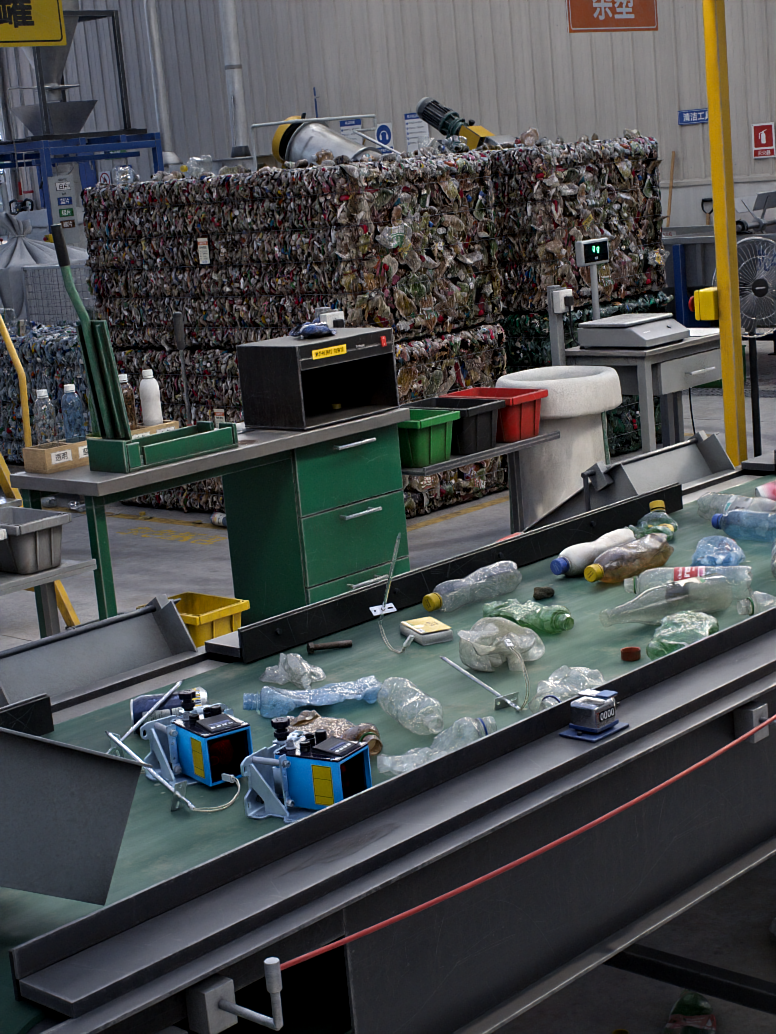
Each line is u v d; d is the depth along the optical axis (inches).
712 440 171.96
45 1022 73.00
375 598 129.58
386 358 234.09
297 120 568.54
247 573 233.62
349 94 720.89
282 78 744.55
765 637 112.22
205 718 98.12
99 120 830.27
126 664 122.60
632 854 98.08
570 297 278.17
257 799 93.02
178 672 120.88
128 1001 72.18
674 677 105.75
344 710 109.15
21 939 80.22
